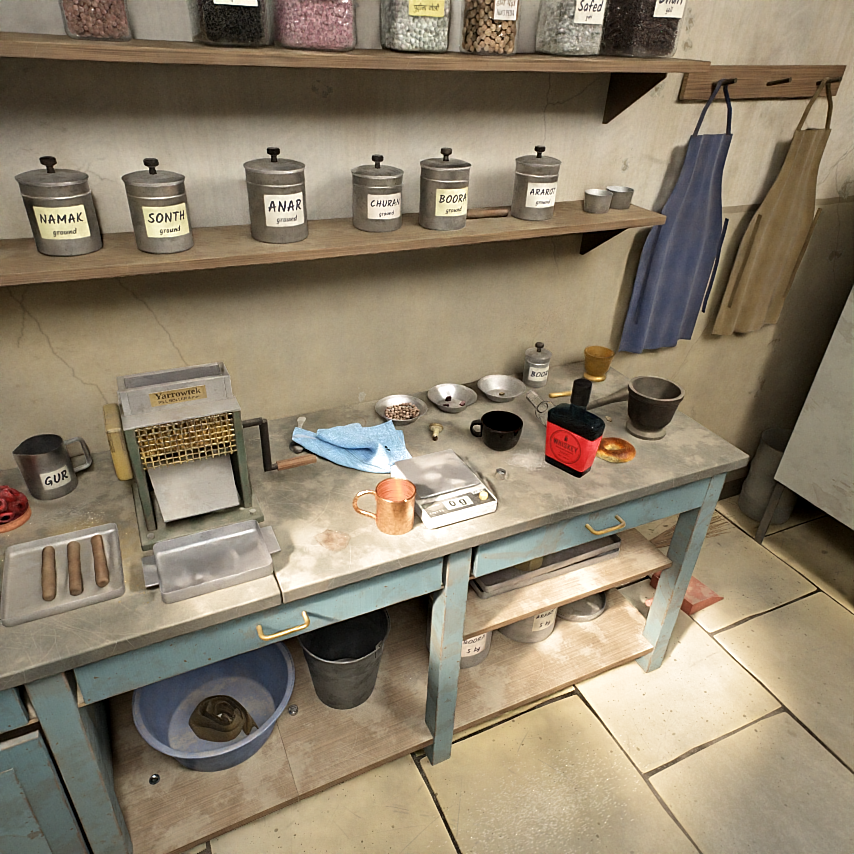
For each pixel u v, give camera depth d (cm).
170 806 160.5
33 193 116.1
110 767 164.4
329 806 174.2
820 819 178.0
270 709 182.7
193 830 156.1
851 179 226.0
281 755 172.1
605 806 177.5
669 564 191.3
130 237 134.3
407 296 174.2
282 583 124.4
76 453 157.0
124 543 132.0
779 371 264.6
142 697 168.1
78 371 147.8
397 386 187.4
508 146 165.4
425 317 179.9
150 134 131.3
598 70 139.3
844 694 211.5
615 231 176.1
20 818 123.7
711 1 170.1
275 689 183.7
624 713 201.4
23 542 131.2
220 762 163.0
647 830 172.9
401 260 168.2
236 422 128.4
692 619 235.1
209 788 164.4
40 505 140.9
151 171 122.5
